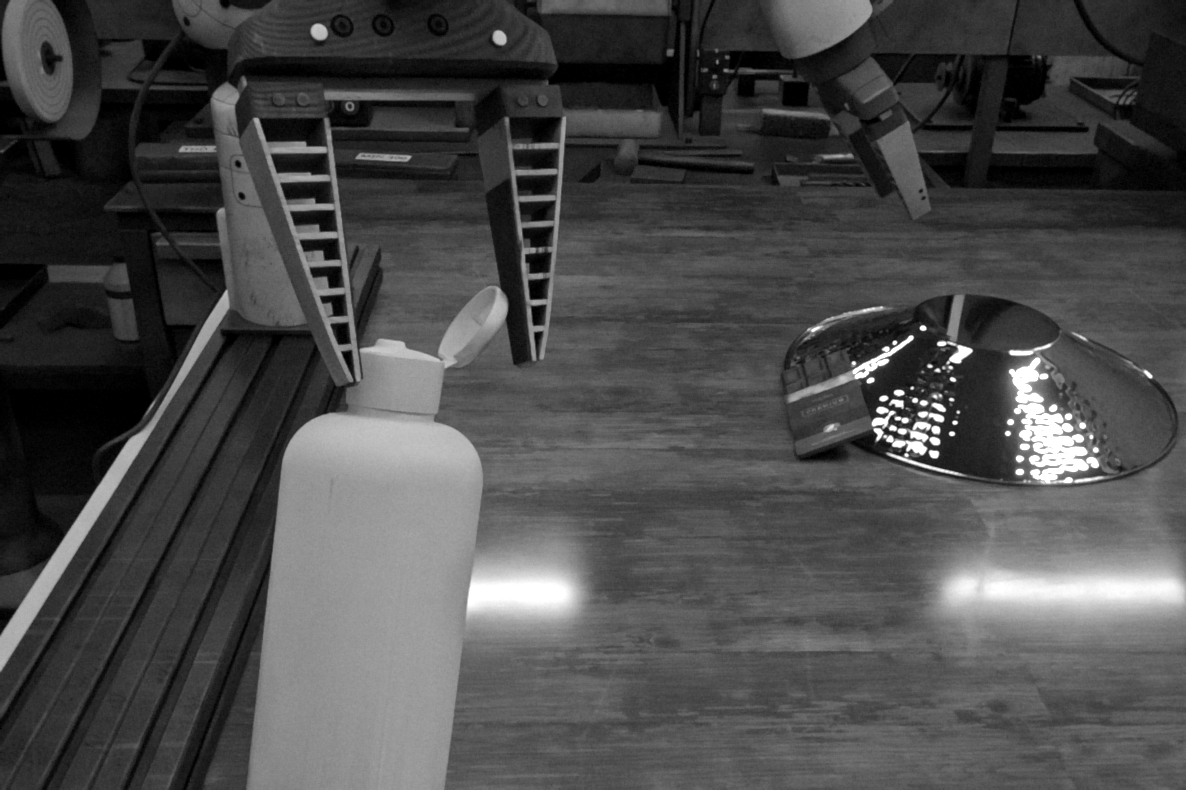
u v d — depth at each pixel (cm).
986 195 156.3
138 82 223.2
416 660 39.0
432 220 142.3
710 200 151.7
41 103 180.5
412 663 38.9
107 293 250.9
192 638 68.0
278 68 38.4
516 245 41.8
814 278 128.7
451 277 126.4
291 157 38.5
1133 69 437.8
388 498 38.1
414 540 38.6
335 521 38.1
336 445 38.5
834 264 132.6
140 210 164.3
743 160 184.4
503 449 94.5
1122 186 209.4
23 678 64.0
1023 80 249.4
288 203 98.3
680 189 155.5
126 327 253.6
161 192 169.8
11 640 73.0
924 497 89.7
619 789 63.1
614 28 190.4
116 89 219.6
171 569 72.7
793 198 153.3
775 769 64.6
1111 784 64.3
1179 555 83.7
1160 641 75.2
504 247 42.6
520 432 97.0
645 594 78.1
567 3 187.7
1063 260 135.5
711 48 193.2
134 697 62.7
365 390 40.1
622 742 66.1
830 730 67.4
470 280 125.8
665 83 230.2
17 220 396.0
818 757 65.5
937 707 69.3
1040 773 64.9
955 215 148.8
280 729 38.8
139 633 67.3
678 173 177.8
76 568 72.6
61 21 187.9
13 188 425.3
